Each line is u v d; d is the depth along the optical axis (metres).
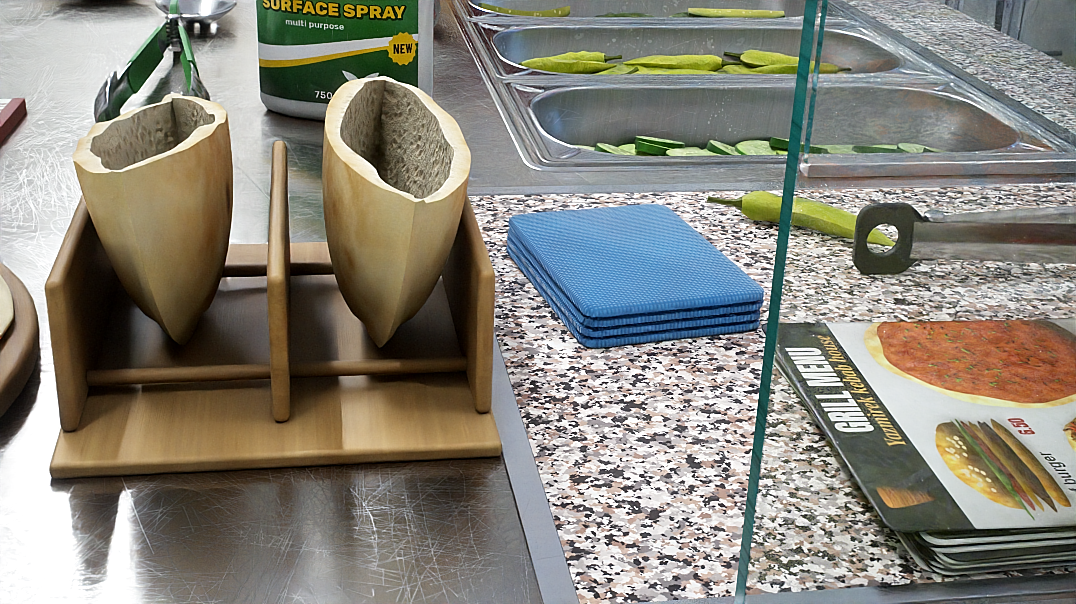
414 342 0.530
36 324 0.517
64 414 0.453
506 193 0.709
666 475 0.458
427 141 0.553
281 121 0.811
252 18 1.056
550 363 0.532
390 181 0.577
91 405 0.475
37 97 0.837
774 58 1.086
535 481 0.450
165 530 0.417
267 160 0.744
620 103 0.916
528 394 0.508
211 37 0.994
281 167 0.547
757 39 1.102
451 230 0.471
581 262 0.581
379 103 0.579
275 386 0.462
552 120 0.896
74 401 0.453
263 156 0.750
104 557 0.403
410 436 0.464
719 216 0.691
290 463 0.452
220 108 0.545
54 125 0.786
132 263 0.452
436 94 0.878
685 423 0.492
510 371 0.524
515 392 0.509
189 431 0.461
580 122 0.911
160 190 0.442
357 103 0.552
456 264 0.525
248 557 0.406
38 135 0.768
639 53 1.088
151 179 0.439
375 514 0.430
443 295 0.573
